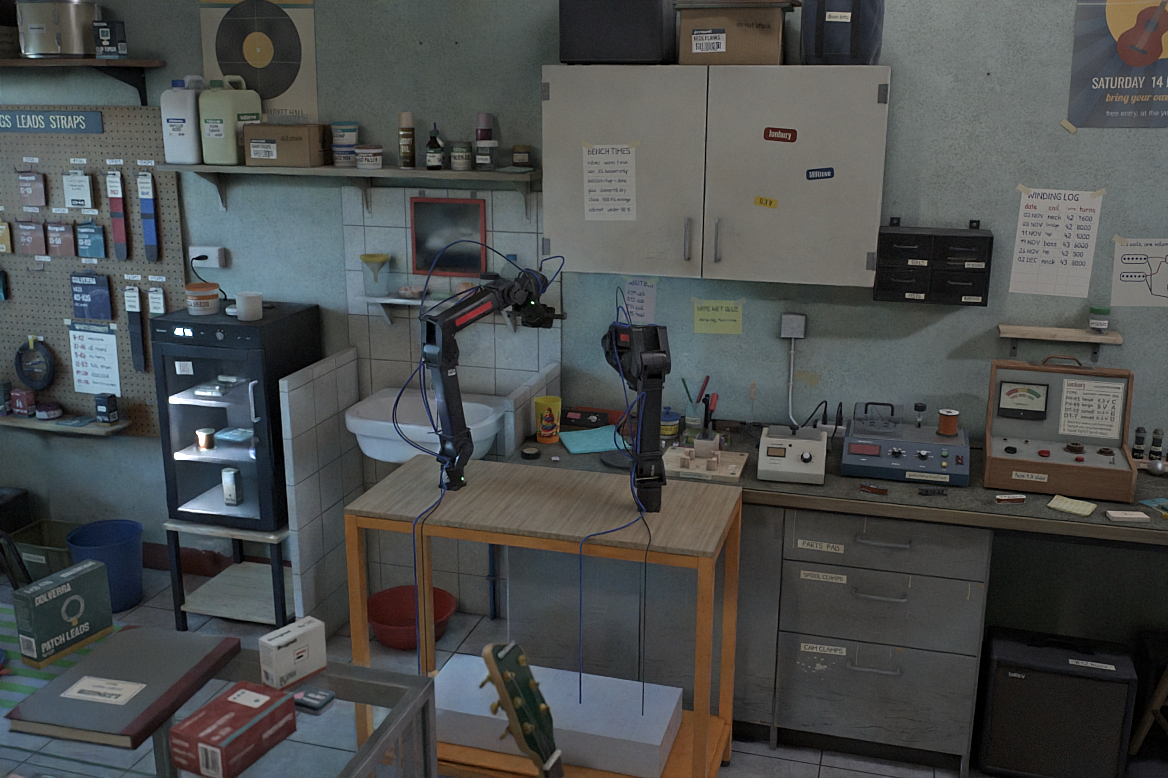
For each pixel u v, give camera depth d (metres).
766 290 3.403
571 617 3.220
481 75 3.481
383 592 3.900
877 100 2.886
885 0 3.109
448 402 2.801
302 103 3.669
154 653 1.831
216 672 1.812
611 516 2.701
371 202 3.682
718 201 3.064
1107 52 2.989
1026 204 3.139
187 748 1.544
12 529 4.270
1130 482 2.815
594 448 3.229
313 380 3.558
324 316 3.846
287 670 1.763
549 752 1.527
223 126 3.540
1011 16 3.032
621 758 2.792
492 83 3.477
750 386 3.384
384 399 3.693
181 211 3.898
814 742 3.172
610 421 3.468
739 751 3.163
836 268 3.021
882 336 3.341
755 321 3.436
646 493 2.713
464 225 3.598
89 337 4.112
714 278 3.120
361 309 3.791
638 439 2.676
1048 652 2.978
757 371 3.473
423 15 3.484
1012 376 3.073
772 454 2.987
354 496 3.891
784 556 2.994
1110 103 3.017
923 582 2.906
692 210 3.090
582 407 3.616
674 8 3.024
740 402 3.513
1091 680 2.892
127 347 4.077
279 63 3.656
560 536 2.599
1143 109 2.999
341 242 3.757
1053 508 2.802
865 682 3.020
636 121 3.071
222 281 3.923
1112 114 3.022
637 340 2.642
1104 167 3.062
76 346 4.138
